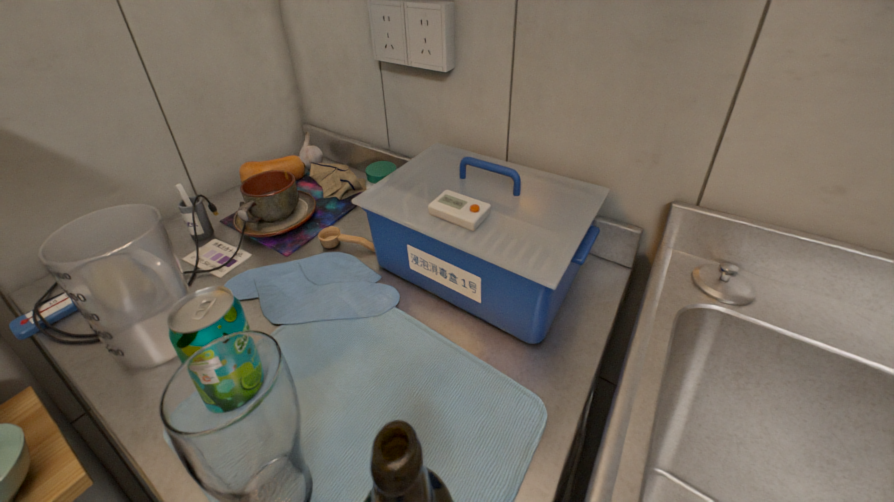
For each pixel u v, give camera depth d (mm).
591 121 584
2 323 639
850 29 409
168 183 780
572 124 602
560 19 553
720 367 515
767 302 492
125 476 857
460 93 695
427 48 663
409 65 699
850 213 466
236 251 672
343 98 882
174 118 762
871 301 474
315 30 845
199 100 790
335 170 821
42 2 591
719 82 483
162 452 426
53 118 630
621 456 354
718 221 527
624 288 591
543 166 659
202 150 816
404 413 441
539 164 661
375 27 710
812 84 440
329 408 450
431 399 453
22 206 625
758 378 494
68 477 505
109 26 658
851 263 469
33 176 627
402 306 574
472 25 631
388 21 688
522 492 381
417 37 666
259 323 560
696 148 523
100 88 666
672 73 505
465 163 610
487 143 705
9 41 574
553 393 459
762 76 459
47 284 642
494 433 420
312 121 984
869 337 449
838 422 464
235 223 724
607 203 621
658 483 617
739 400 518
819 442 483
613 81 546
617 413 382
